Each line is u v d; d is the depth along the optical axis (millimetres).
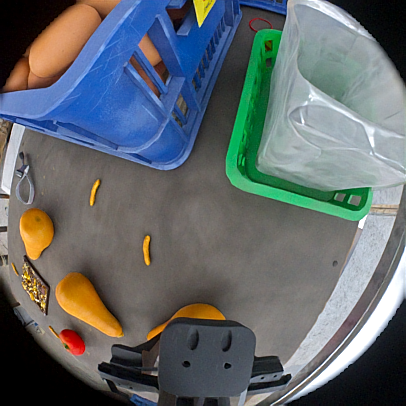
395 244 187
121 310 250
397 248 179
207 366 72
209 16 160
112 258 254
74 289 206
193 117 223
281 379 113
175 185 246
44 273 277
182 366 71
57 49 56
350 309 865
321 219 220
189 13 123
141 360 122
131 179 255
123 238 253
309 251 220
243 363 73
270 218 229
